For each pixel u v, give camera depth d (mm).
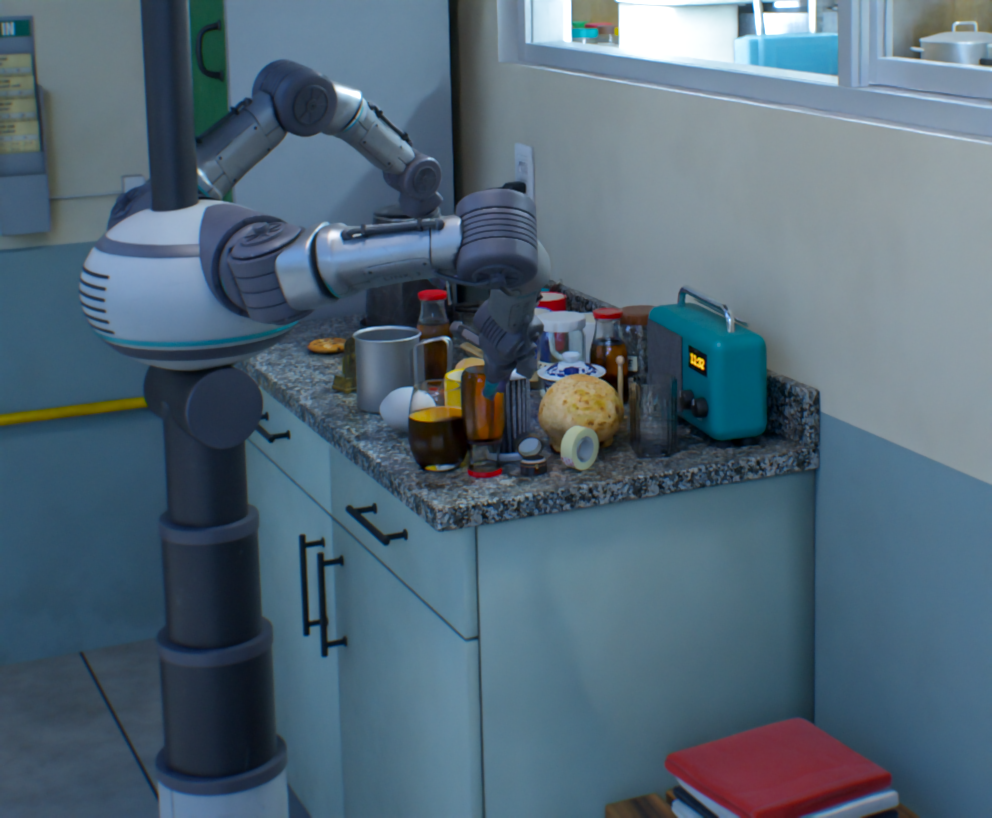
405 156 2450
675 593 2481
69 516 4025
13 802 3379
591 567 2419
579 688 2436
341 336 3255
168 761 2155
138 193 2228
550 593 2398
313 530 2949
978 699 2255
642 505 2440
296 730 3150
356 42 3388
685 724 2517
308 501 2961
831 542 2533
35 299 3931
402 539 2550
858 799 2244
